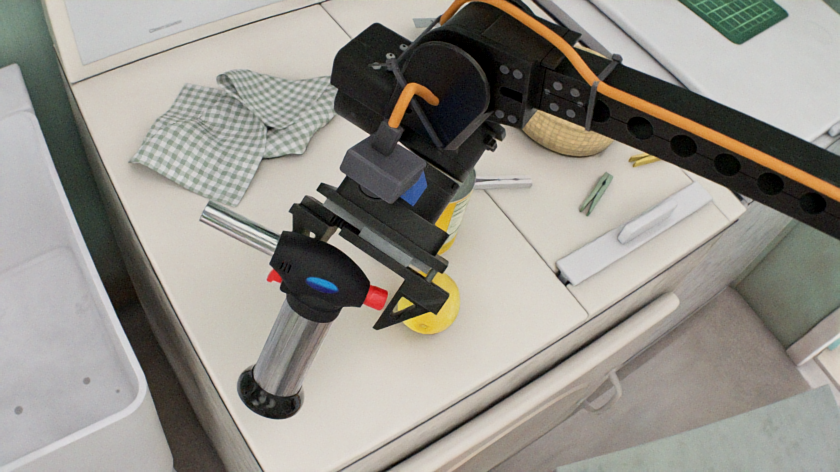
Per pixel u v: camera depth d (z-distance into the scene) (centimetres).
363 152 37.1
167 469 90.4
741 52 101.3
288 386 51.4
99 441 66.1
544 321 70.6
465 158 47.9
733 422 79.2
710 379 173.3
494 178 79.6
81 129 93.9
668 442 76.7
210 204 45.7
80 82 81.5
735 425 79.0
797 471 76.0
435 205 48.2
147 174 74.6
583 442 159.1
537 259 75.0
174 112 79.9
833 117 96.1
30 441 89.6
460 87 39.8
